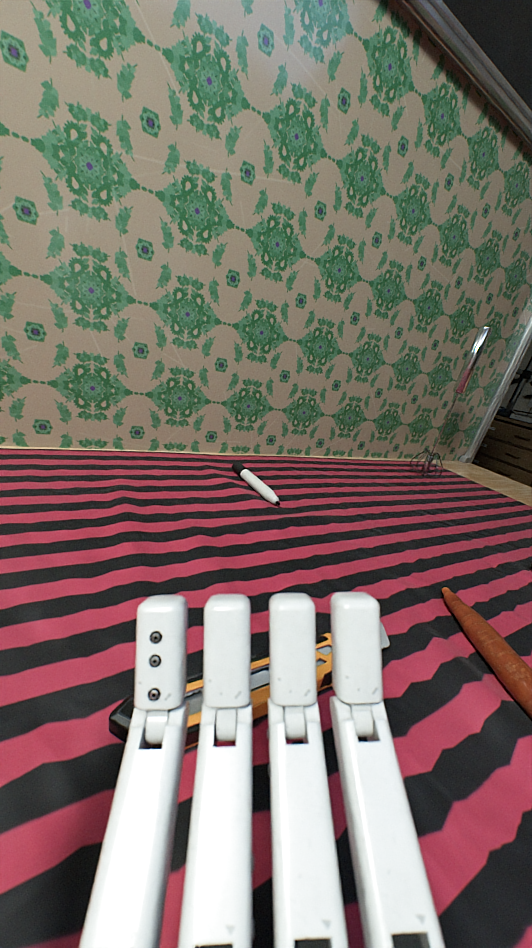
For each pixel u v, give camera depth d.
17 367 0.383
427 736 0.179
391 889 0.067
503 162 0.560
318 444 0.652
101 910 0.065
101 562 0.253
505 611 0.301
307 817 0.075
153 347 0.439
